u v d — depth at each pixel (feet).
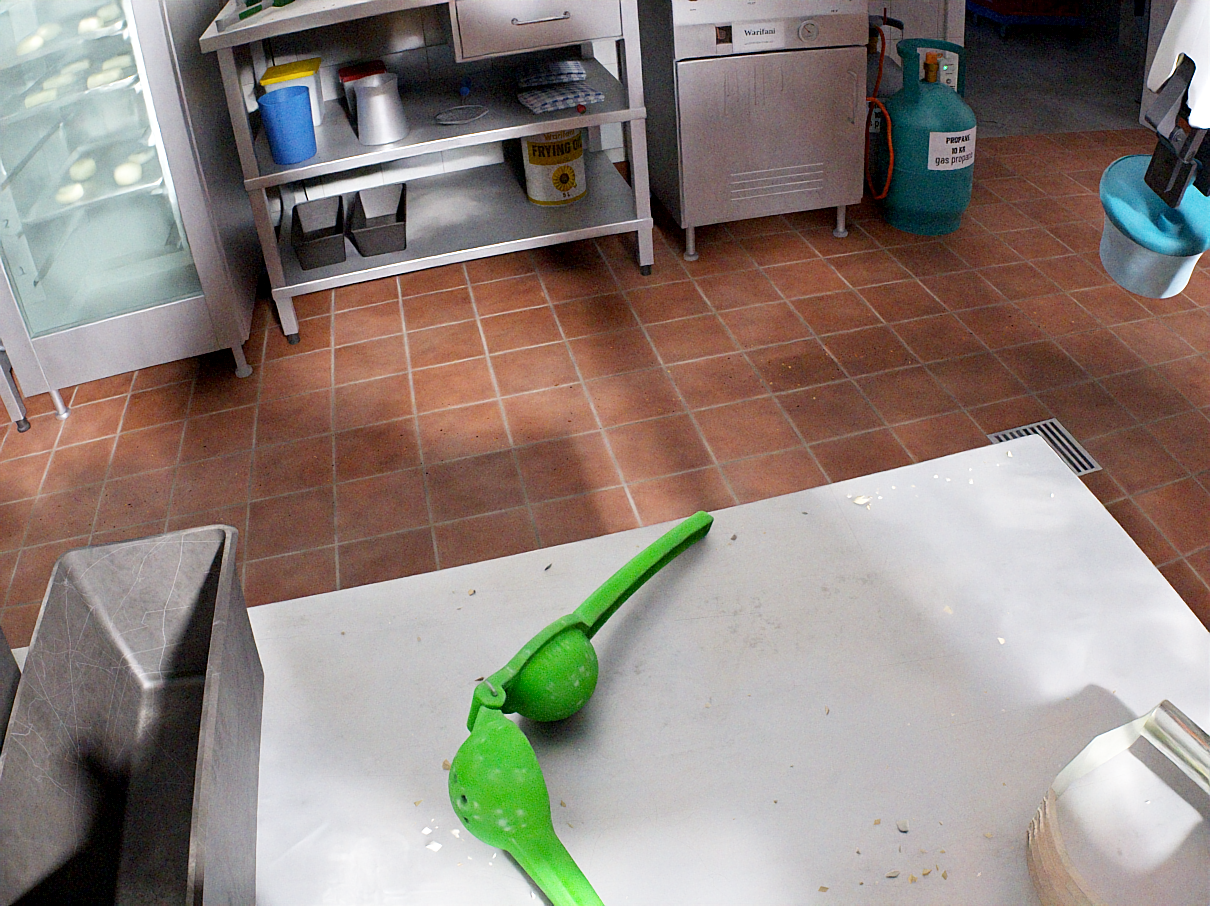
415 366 7.992
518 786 1.269
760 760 1.480
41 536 6.535
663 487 6.523
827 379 7.395
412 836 1.405
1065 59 14.997
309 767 1.518
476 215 8.944
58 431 7.690
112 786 1.419
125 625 1.591
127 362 7.458
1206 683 1.464
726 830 1.381
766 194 8.724
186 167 6.688
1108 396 6.947
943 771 1.419
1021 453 2.033
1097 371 7.229
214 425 7.542
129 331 7.309
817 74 8.126
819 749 1.485
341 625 1.783
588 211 8.802
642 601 1.786
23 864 1.082
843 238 9.343
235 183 8.218
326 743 1.559
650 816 1.414
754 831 1.375
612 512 6.360
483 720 1.382
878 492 1.974
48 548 6.417
